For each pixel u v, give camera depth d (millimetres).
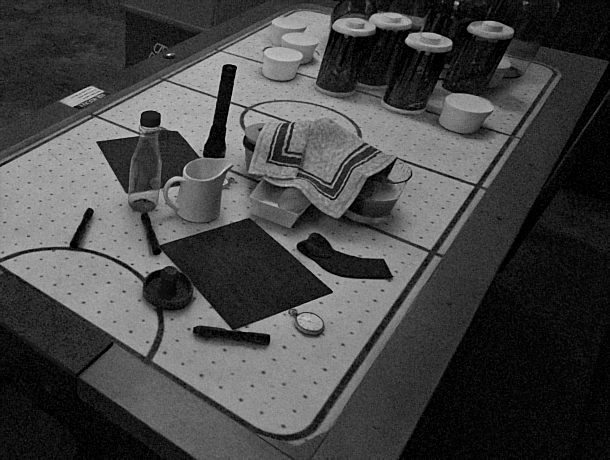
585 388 1879
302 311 1035
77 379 899
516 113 1624
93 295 1061
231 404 885
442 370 909
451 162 1423
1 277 1058
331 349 968
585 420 1741
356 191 1170
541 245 2433
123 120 1575
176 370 933
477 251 1130
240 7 2404
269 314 1025
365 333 996
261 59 1902
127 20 2604
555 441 1732
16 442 1142
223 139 1392
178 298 1046
